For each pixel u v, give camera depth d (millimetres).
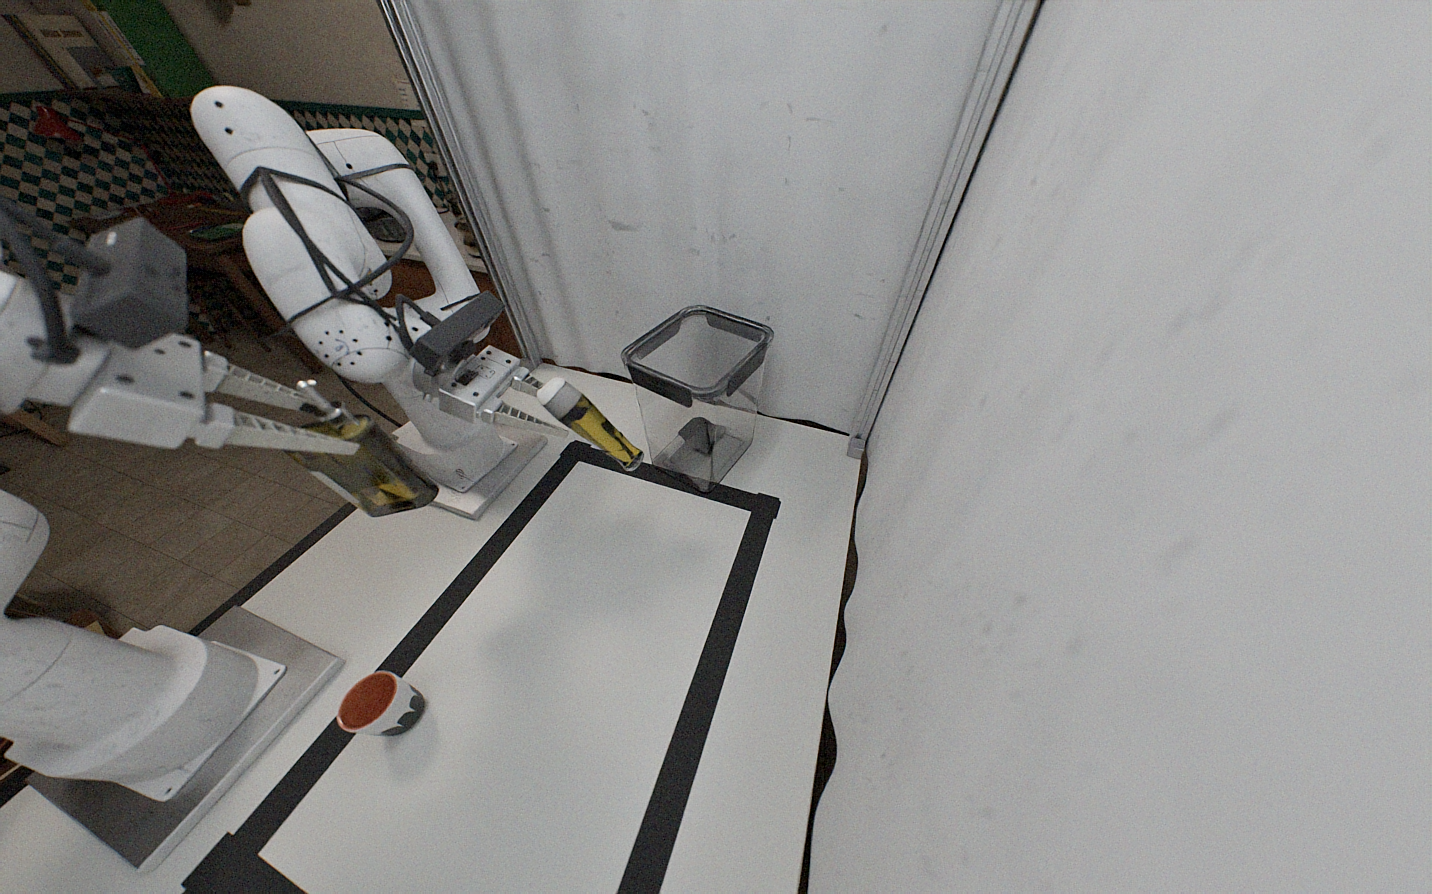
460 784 433
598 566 609
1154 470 124
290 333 386
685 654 525
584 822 413
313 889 379
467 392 455
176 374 278
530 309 898
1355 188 86
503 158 669
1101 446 142
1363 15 96
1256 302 101
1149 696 106
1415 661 64
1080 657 137
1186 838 88
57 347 222
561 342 922
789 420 1606
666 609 565
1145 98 172
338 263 384
